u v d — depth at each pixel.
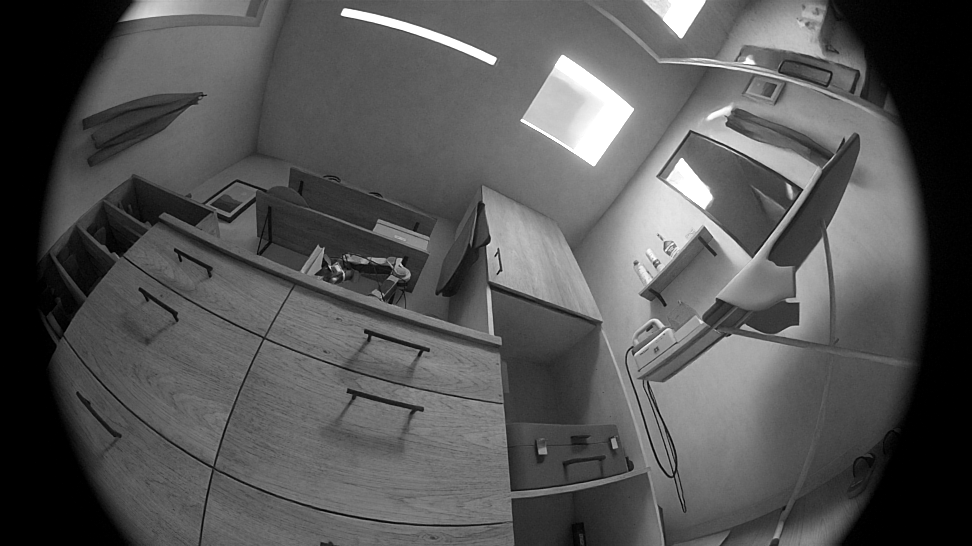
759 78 0.746
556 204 2.137
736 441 0.664
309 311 0.544
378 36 1.187
